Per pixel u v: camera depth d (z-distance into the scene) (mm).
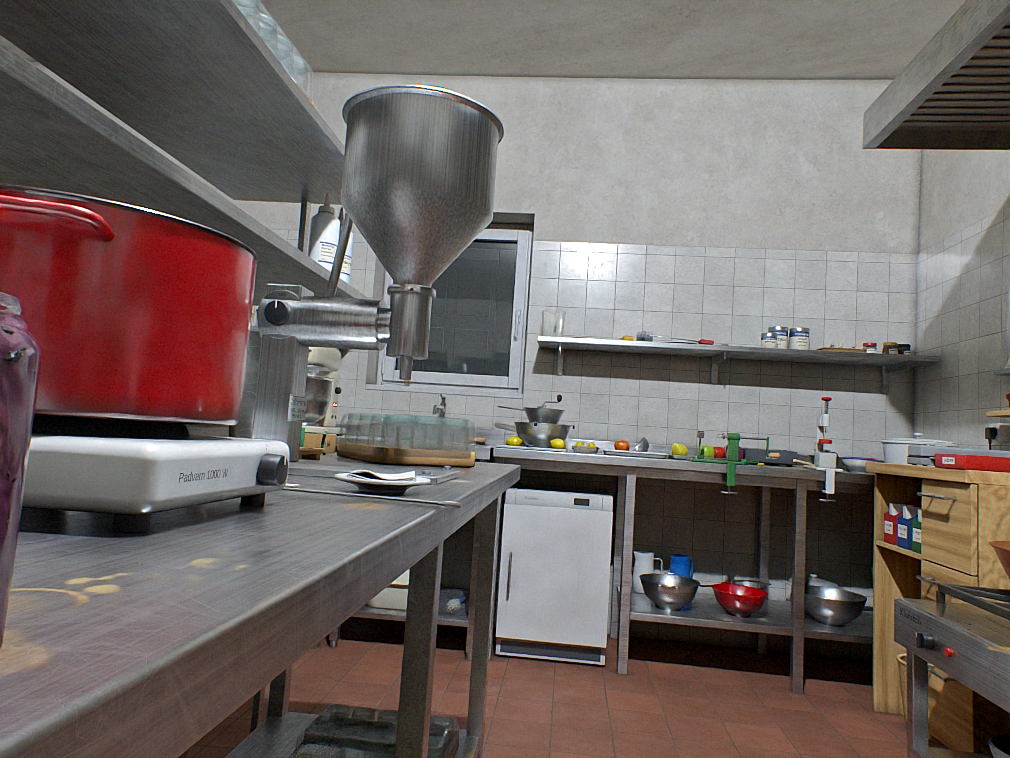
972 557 2148
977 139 2278
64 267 481
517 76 3876
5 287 472
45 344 476
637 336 3552
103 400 490
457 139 1081
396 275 1144
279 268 1492
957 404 3153
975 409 3015
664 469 3049
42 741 184
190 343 534
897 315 3587
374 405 3789
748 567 3544
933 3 3084
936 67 1862
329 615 399
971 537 2153
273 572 374
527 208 3811
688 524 3588
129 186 1019
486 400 3737
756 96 3752
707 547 3570
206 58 1248
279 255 1374
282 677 1860
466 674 2843
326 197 1803
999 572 2136
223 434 1589
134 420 506
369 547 476
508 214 3854
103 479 458
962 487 2210
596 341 3430
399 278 1143
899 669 2666
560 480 3665
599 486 3644
